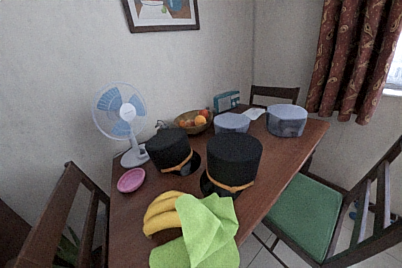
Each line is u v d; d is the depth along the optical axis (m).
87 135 0.681
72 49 0.549
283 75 1.096
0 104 0.455
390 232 0.228
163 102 0.882
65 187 0.408
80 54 0.571
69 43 0.537
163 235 0.339
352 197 0.542
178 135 0.529
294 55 0.973
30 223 0.618
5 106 0.466
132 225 0.376
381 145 0.701
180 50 0.843
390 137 0.656
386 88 0.673
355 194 0.529
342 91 0.788
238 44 1.119
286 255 0.749
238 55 1.157
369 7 0.489
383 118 0.664
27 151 0.548
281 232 0.532
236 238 0.305
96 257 0.751
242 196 0.401
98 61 0.619
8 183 0.528
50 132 0.584
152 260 0.289
